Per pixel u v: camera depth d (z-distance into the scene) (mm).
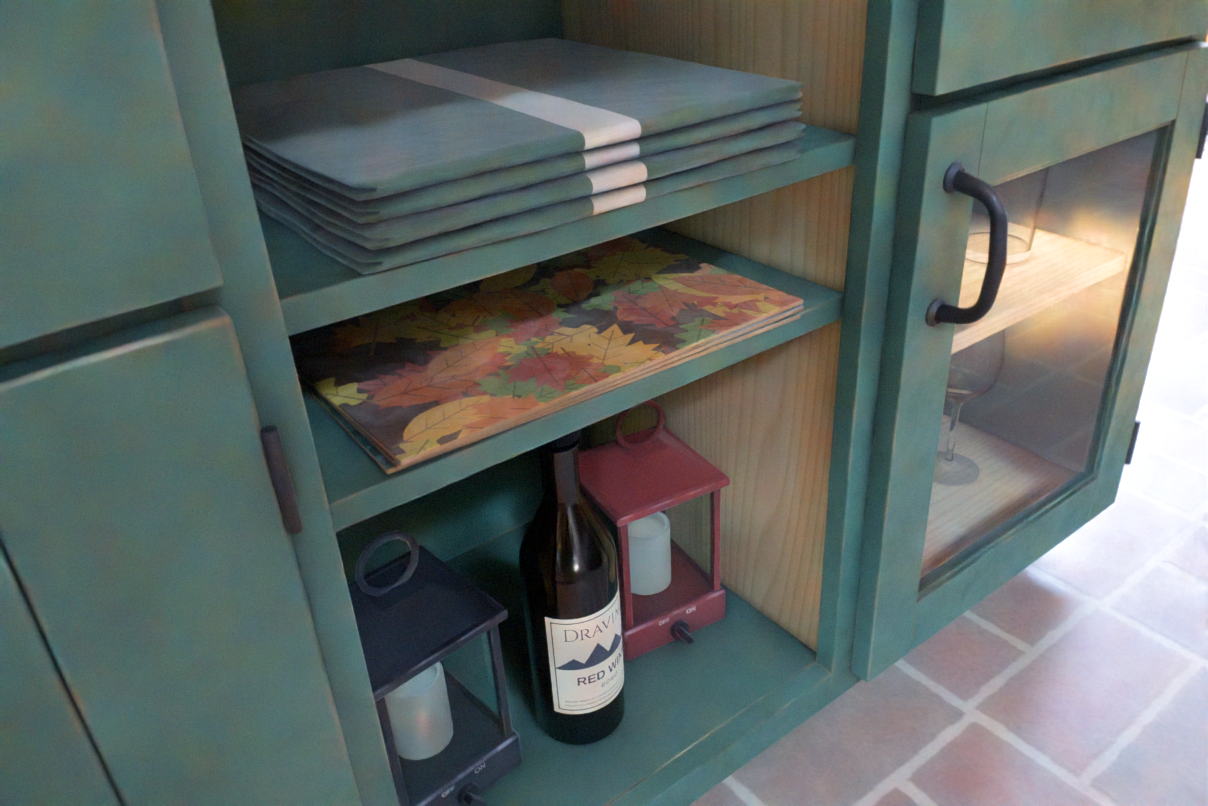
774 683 819
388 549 934
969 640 988
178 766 430
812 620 838
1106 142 746
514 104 542
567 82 594
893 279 658
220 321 368
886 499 736
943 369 713
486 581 952
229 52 682
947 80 587
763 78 582
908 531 774
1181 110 800
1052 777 836
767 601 883
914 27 580
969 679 942
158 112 327
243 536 408
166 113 329
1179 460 1253
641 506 781
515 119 512
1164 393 1406
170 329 361
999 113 635
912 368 686
